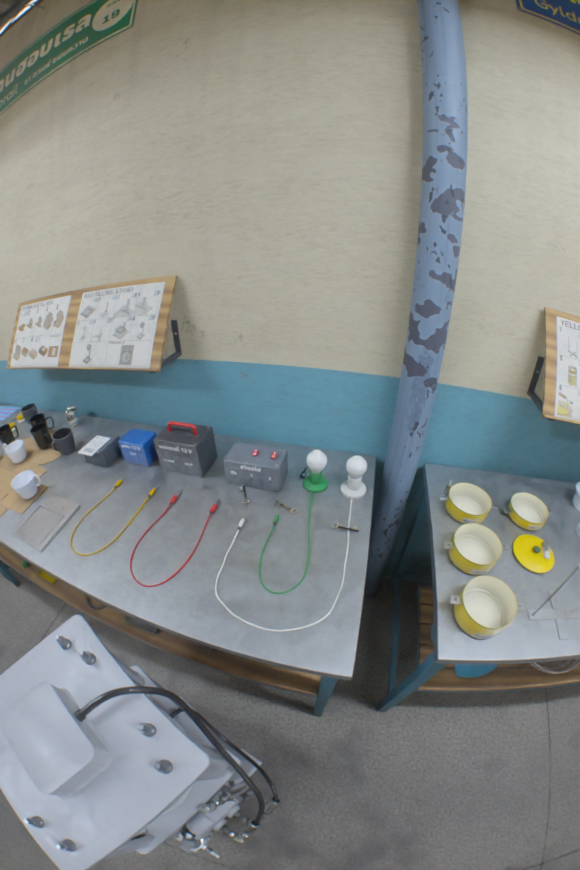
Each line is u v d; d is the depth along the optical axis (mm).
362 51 437
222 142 670
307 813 672
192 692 1076
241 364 1085
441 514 906
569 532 803
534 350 818
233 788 495
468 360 897
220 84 550
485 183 599
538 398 843
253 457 977
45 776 226
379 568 1369
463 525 799
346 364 1003
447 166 530
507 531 835
